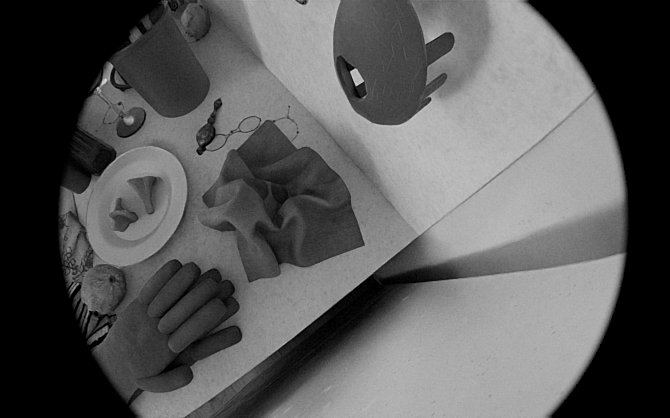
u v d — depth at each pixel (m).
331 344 0.407
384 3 0.081
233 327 0.301
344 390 0.171
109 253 0.333
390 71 0.099
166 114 0.402
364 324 0.359
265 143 0.375
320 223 0.354
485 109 0.137
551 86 0.097
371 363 0.185
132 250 0.334
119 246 0.338
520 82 0.109
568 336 0.066
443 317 0.165
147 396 0.294
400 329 0.212
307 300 0.330
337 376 0.215
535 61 0.096
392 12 0.082
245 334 0.319
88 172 0.381
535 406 0.054
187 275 0.275
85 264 0.341
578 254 0.152
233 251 0.350
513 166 0.160
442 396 0.090
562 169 0.130
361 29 0.090
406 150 0.239
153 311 0.267
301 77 0.338
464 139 0.167
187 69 0.359
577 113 0.103
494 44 0.107
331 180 0.346
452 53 0.130
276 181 0.365
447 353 0.118
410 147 0.230
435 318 0.175
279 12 0.260
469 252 0.286
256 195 0.283
